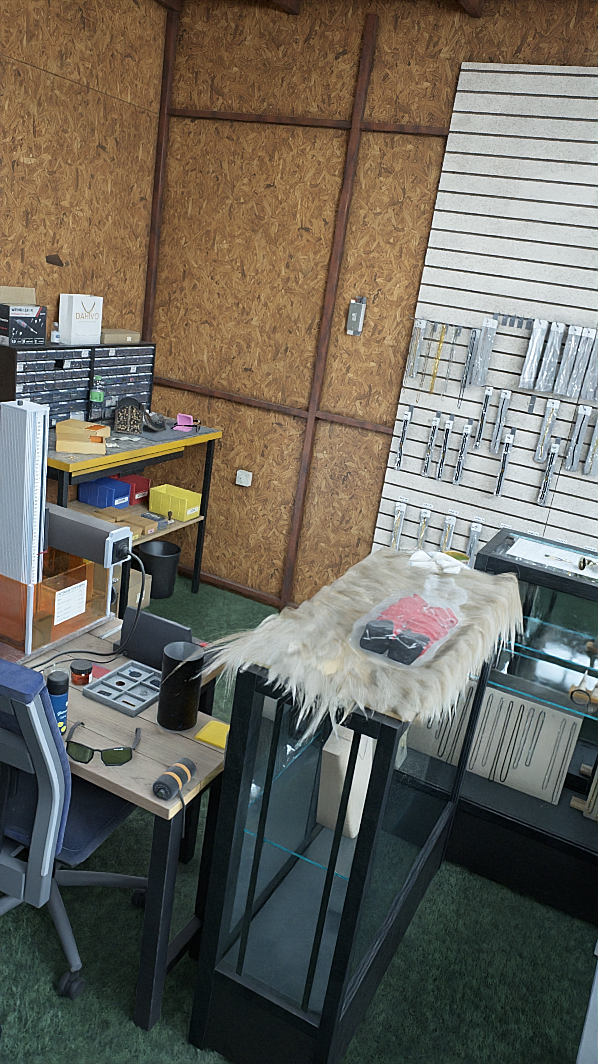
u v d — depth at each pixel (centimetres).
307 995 175.8
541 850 251.2
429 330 367.5
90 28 350.6
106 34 359.7
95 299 381.3
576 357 338.3
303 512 423.6
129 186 399.4
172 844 179.2
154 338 441.0
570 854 246.6
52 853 178.6
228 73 387.1
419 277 368.0
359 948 196.8
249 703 162.5
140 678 215.6
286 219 390.7
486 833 258.6
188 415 406.6
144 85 389.7
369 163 366.4
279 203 390.5
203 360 430.1
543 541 259.0
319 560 425.9
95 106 365.3
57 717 184.3
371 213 371.3
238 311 413.9
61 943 207.4
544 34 323.2
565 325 339.1
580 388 342.8
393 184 363.7
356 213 374.4
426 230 361.8
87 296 387.1
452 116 342.1
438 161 352.7
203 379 432.8
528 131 330.2
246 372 420.0
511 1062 202.5
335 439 405.6
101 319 407.3
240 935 195.6
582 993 225.4
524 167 334.0
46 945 216.3
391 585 210.4
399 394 385.0
